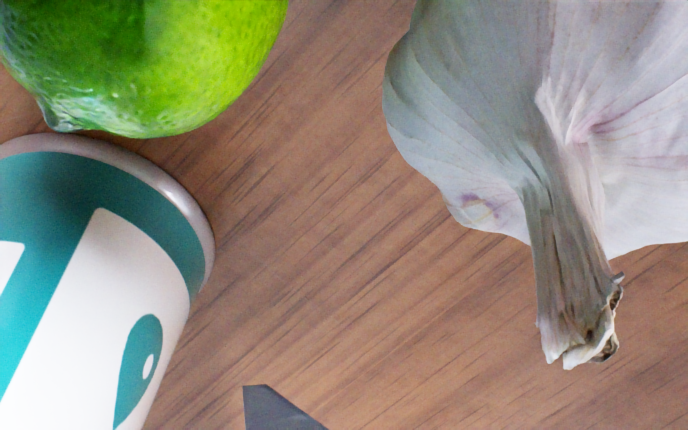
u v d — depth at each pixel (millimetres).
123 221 284
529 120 201
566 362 188
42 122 292
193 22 217
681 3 200
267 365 331
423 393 326
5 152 295
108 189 286
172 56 217
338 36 263
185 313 296
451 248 293
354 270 304
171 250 290
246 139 284
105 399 267
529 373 315
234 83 228
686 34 201
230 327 324
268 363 330
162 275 287
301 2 259
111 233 281
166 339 287
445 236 292
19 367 258
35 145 292
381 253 299
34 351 261
